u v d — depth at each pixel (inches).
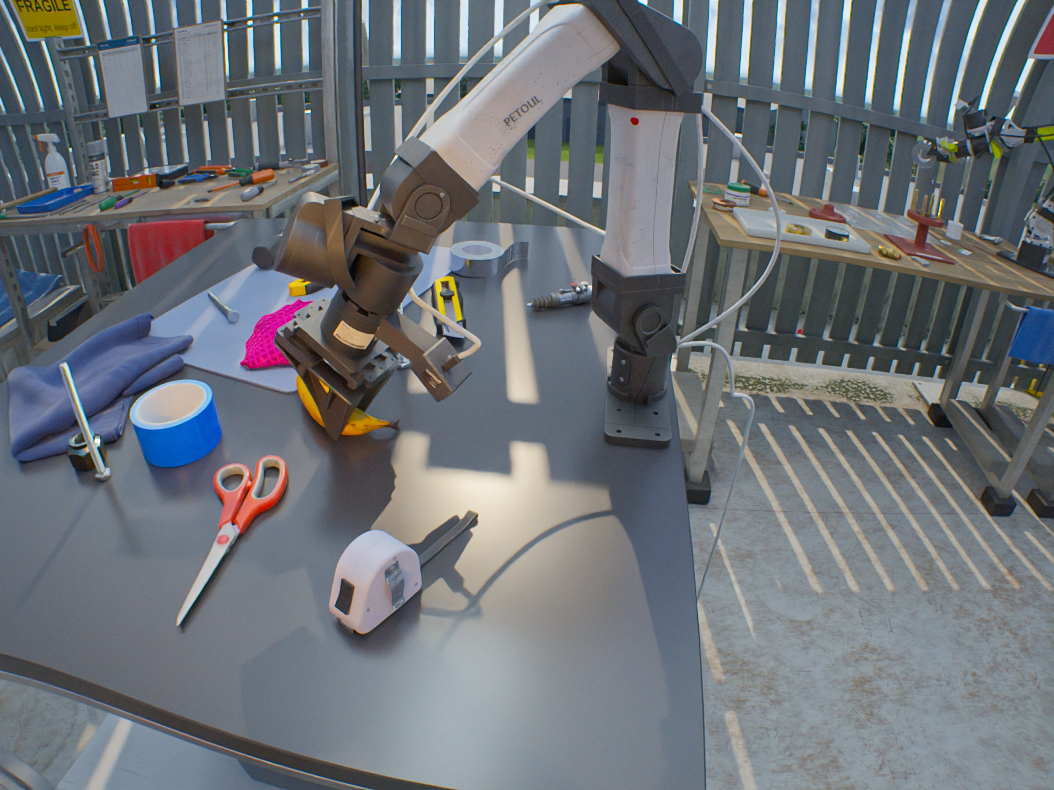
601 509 21.74
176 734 15.39
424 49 75.87
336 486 22.35
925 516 67.02
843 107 70.67
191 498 21.22
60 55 71.86
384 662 15.99
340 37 72.57
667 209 22.88
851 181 76.88
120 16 74.94
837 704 46.09
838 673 49.01
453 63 75.96
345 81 75.87
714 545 32.95
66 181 76.43
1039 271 56.92
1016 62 63.39
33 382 24.79
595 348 32.15
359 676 15.51
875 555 61.97
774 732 44.46
